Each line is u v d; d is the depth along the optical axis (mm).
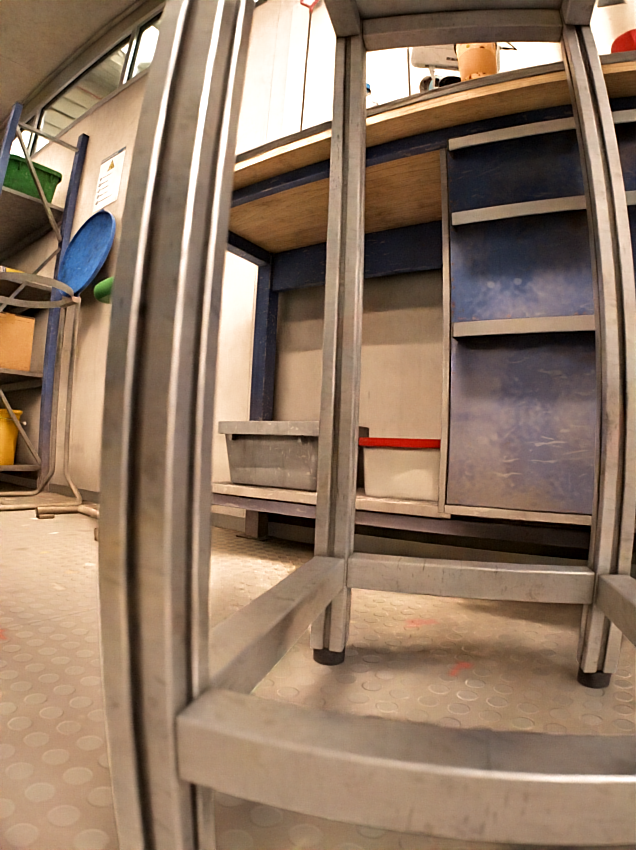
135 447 212
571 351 660
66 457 1865
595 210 489
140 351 213
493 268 726
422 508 871
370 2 538
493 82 642
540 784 156
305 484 1057
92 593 771
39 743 342
